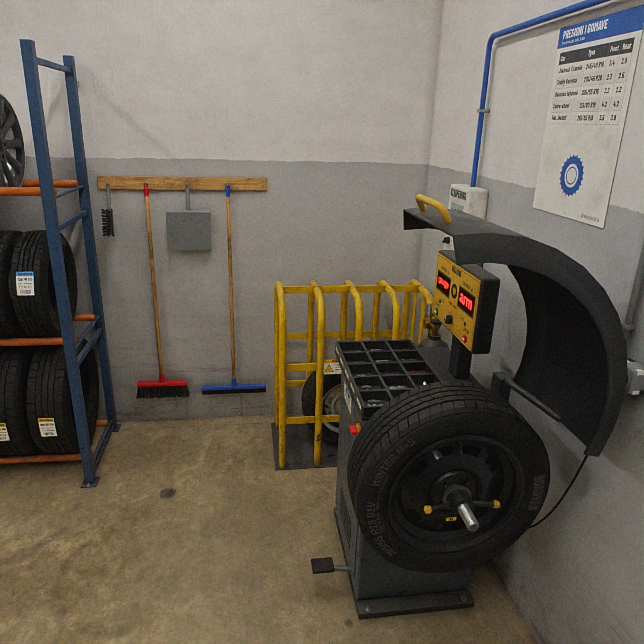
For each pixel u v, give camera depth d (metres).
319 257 3.200
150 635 1.977
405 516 1.684
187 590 2.177
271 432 3.326
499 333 2.261
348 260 3.232
